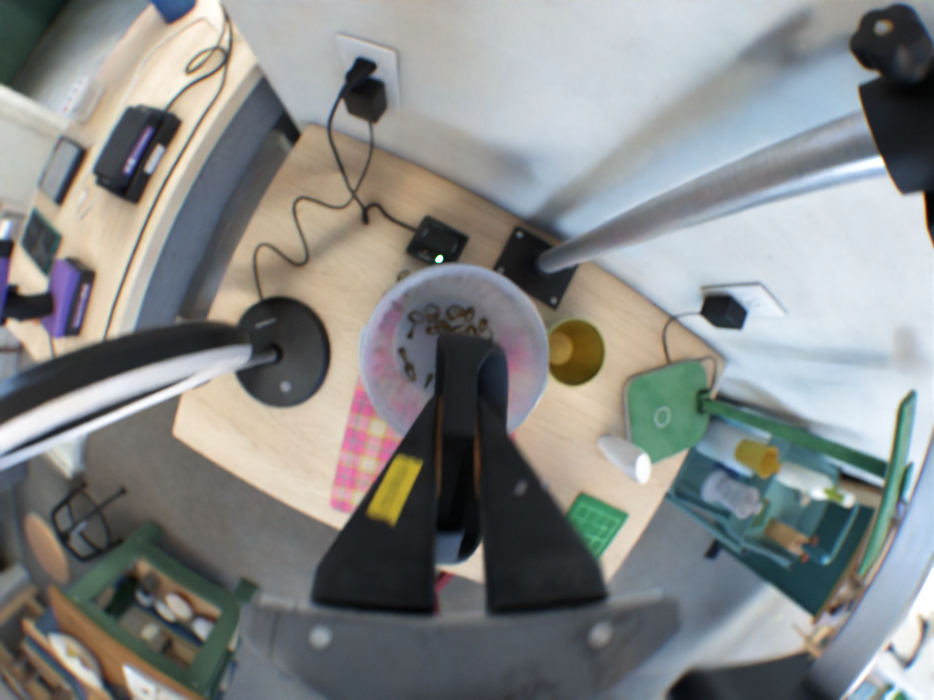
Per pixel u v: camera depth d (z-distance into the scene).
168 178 0.365
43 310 0.279
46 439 0.161
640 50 0.165
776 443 0.679
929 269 0.117
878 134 0.056
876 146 0.063
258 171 0.636
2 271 0.178
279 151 0.671
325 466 0.578
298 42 0.285
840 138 0.079
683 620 1.666
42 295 0.276
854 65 0.068
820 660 0.052
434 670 0.072
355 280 0.553
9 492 1.050
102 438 1.170
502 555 0.106
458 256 0.539
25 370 0.069
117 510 1.208
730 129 0.183
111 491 1.196
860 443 0.499
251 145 0.503
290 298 0.537
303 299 0.547
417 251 0.531
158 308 0.475
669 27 0.134
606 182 0.351
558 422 0.616
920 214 0.097
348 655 0.074
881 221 0.136
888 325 0.206
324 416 0.570
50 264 0.336
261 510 1.303
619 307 0.608
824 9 0.054
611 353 0.615
